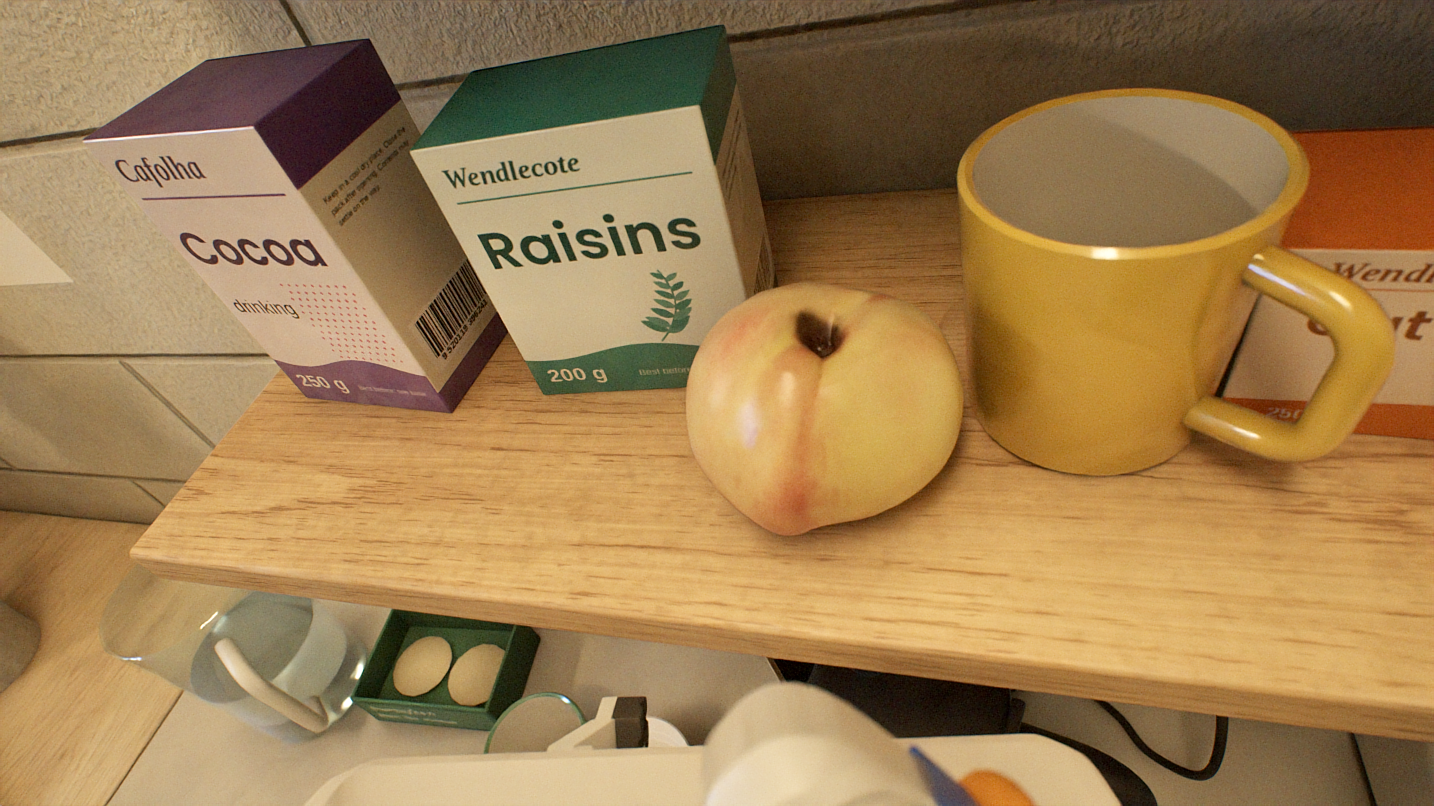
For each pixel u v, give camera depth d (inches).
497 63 15.03
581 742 8.97
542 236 10.53
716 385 8.65
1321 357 8.54
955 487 9.93
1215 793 20.61
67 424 32.28
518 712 23.36
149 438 31.42
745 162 11.20
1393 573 7.98
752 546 10.03
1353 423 7.22
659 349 11.83
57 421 32.29
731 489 8.88
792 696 4.33
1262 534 8.58
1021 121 9.02
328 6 14.96
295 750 27.93
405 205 11.94
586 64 10.48
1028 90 13.06
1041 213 9.98
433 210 12.52
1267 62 11.91
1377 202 7.93
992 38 12.58
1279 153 7.61
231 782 27.63
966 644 8.50
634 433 11.97
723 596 9.62
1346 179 8.27
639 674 26.86
